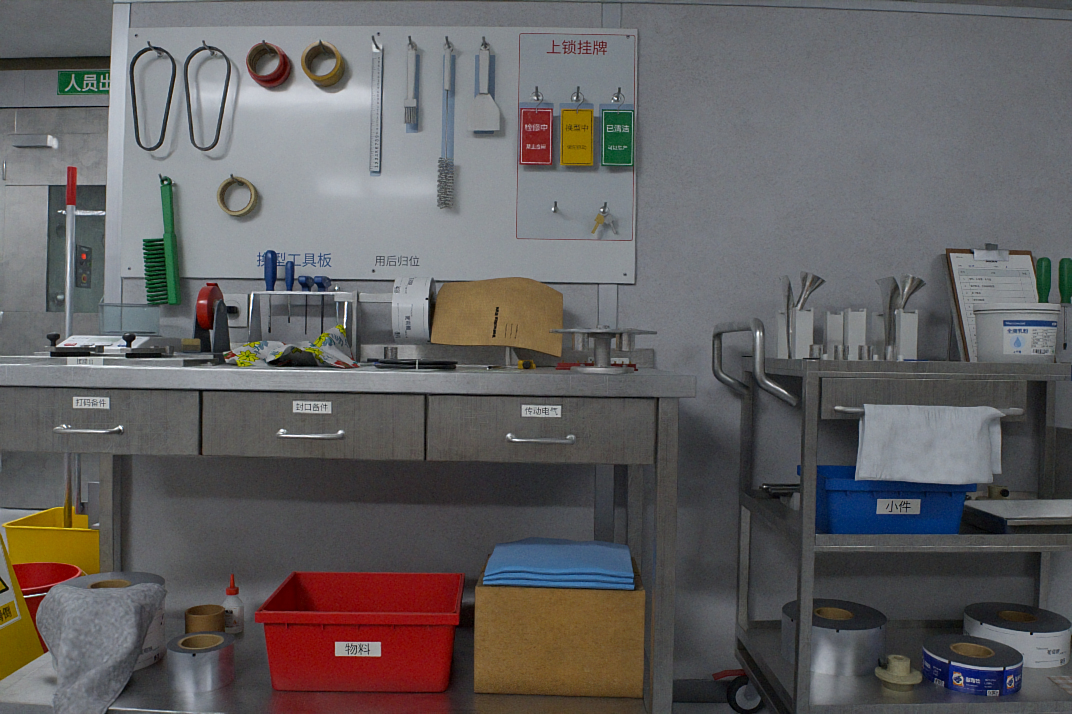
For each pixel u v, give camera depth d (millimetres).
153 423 1485
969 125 2021
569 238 2015
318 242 2018
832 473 1747
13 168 4156
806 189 2025
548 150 1983
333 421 1483
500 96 2012
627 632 1600
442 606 1867
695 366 2030
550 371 1581
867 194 2024
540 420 1482
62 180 4156
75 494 2347
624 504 2034
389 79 2013
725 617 2036
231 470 2037
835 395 1513
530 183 2014
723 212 2026
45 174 4156
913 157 2023
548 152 1983
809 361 1514
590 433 1481
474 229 2016
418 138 2014
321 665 1592
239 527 2039
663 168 2026
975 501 1753
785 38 2021
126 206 2019
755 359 1566
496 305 1825
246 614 2041
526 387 1451
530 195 2014
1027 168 2022
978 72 2020
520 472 2034
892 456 1447
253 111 2015
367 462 2036
